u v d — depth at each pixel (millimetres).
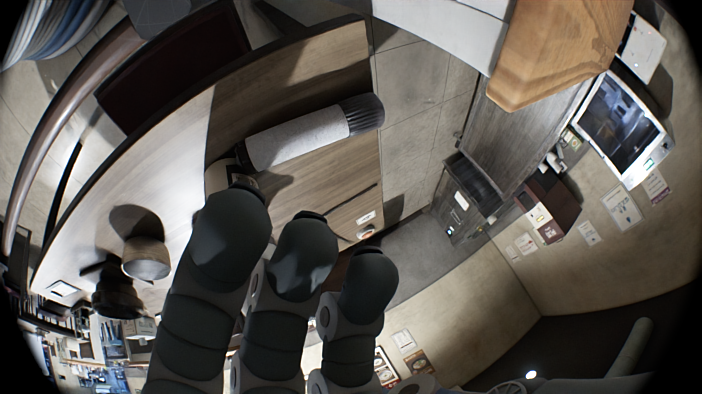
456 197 2366
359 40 230
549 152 1150
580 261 1355
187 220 301
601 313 956
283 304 73
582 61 147
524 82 108
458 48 155
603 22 105
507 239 2587
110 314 235
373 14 234
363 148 388
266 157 241
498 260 2781
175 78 338
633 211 698
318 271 72
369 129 281
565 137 954
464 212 2326
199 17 295
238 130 244
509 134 1414
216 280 52
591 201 1152
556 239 1262
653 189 489
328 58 231
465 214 2322
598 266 1106
